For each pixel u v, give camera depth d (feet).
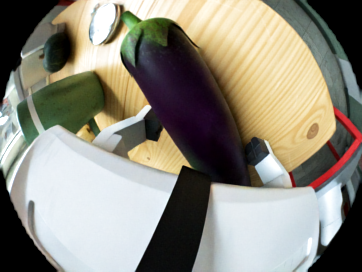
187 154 0.180
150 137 0.221
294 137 0.198
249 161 0.226
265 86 0.166
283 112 0.179
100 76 0.266
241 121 0.240
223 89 0.208
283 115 0.183
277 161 0.174
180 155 0.395
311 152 0.186
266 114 0.203
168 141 0.365
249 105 0.208
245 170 0.209
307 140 0.177
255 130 0.240
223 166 0.175
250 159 0.224
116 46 0.188
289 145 0.219
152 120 0.187
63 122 0.165
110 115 0.378
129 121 0.171
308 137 0.171
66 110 0.168
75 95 0.189
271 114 0.197
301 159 0.222
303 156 0.212
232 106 0.225
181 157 0.401
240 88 0.193
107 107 0.354
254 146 0.225
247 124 0.239
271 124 0.212
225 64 0.172
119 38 0.170
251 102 0.202
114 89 0.288
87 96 0.234
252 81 0.173
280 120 0.194
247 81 0.177
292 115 0.170
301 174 2.819
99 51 0.200
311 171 2.438
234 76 0.181
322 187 0.261
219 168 0.177
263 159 0.203
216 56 0.167
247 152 0.248
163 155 0.429
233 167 0.181
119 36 0.166
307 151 0.194
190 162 0.199
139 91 0.271
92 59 0.222
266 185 0.174
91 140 0.495
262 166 0.206
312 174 2.485
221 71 0.184
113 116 0.376
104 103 0.341
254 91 0.184
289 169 0.270
